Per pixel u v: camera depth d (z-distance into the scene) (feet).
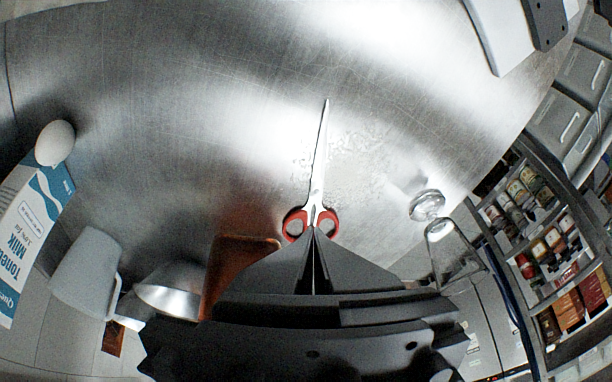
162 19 0.339
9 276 0.218
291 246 0.299
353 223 0.900
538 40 0.293
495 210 3.059
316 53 0.450
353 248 1.041
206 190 0.720
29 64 0.242
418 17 0.377
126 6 0.284
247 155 0.637
